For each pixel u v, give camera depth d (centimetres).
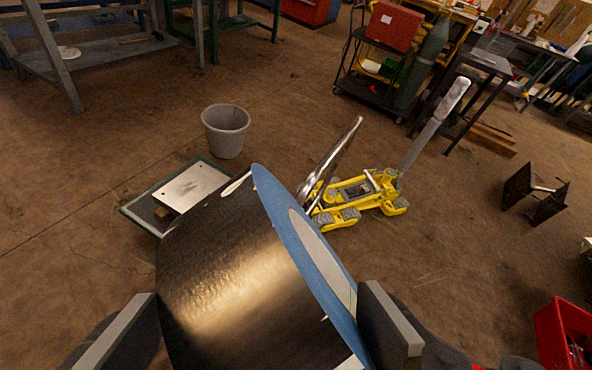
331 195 146.5
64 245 112.8
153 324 9.1
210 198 12.4
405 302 131.3
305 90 263.7
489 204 204.0
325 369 7.8
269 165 176.6
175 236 11.1
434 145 247.8
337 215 160.2
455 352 6.9
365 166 200.5
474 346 124.1
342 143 66.6
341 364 7.8
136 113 181.4
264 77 262.4
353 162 200.5
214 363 8.0
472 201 201.6
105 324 8.2
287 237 10.0
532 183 187.0
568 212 222.2
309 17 397.3
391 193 160.5
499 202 208.9
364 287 10.2
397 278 139.7
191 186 118.3
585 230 209.9
